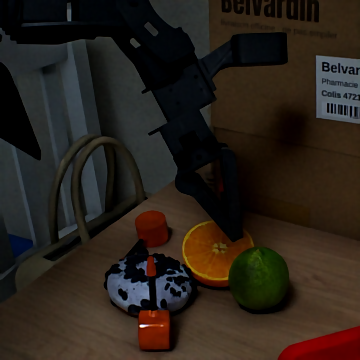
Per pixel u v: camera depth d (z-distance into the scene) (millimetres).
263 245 721
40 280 673
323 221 738
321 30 660
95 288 658
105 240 743
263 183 767
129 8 563
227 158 545
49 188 1414
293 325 593
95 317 615
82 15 556
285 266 598
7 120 463
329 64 668
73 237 907
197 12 1077
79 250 725
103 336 589
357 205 707
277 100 718
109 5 564
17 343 582
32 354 570
